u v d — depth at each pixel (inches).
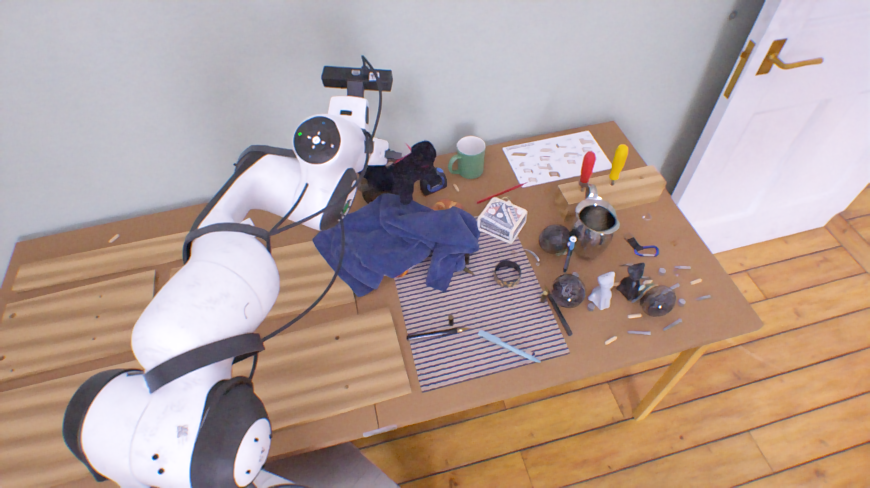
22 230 53.64
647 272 47.90
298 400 40.74
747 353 73.13
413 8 45.62
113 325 45.62
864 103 62.89
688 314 44.99
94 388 20.18
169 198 55.41
